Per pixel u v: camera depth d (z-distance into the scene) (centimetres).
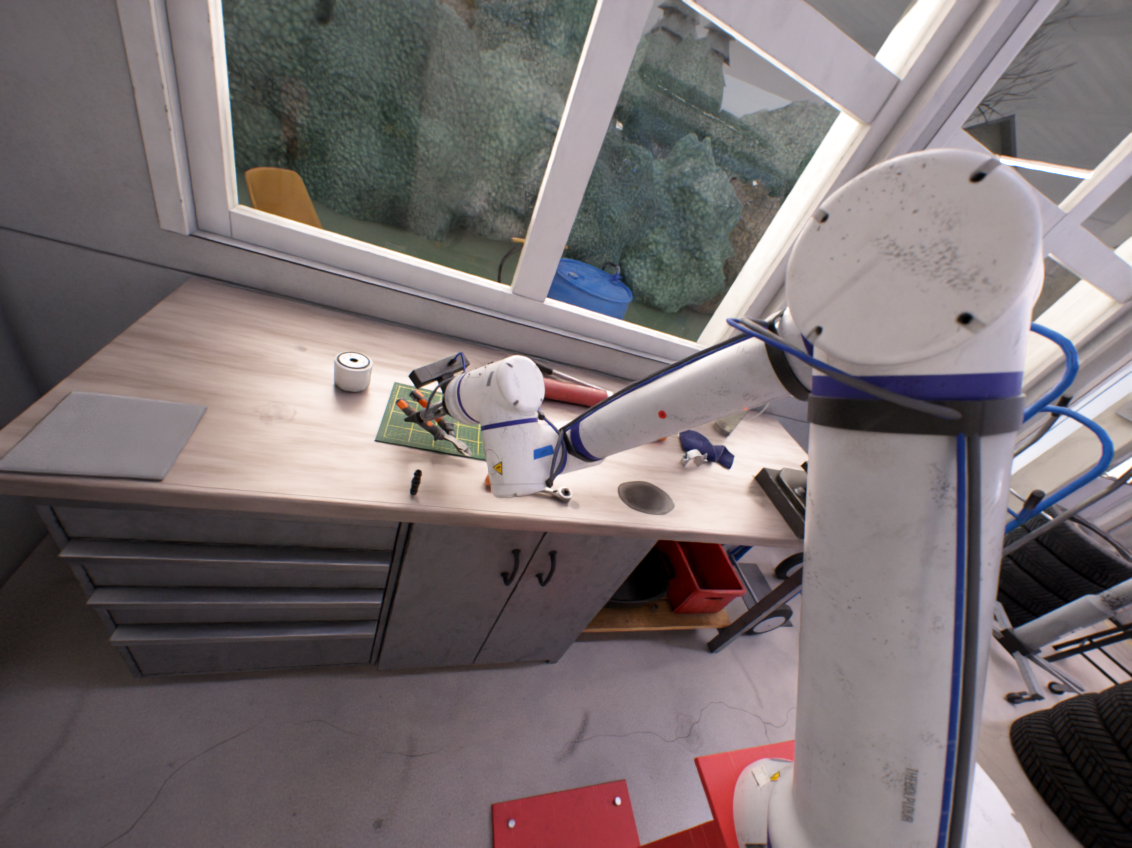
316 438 80.6
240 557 79.5
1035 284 25.8
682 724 156.2
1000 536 26.6
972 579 23.5
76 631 113.4
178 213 95.6
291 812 103.4
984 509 25.6
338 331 109.5
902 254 23.7
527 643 134.0
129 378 75.1
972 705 23.5
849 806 31.2
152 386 75.6
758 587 227.8
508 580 98.1
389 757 118.0
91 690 106.2
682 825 132.1
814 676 33.0
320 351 100.7
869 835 30.5
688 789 140.4
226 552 79.2
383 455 83.7
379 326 118.6
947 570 26.2
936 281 22.7
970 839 42.6
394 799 112.0
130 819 93.6
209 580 86.0
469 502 82.8
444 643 122.3
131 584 82.2
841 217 25.6
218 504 66.7
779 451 156.6
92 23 75.4
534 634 130.5
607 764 137.0
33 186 88.1
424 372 75.6
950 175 21.8
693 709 162.3
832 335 26.8
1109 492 171.6
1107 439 144.4
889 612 27.8
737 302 165.5
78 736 99.8
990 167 21.2
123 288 103.6
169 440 68.4
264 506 68.9
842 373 26.7
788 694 183.8
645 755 143.4
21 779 92.2
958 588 23.8
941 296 22.7
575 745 137.7
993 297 21.2
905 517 26.5
